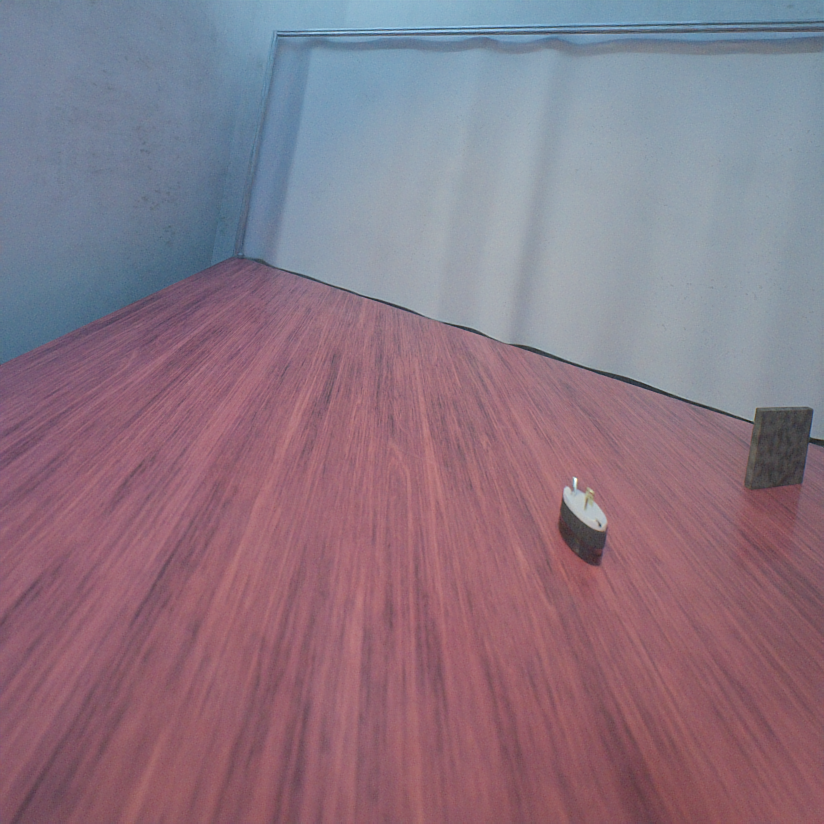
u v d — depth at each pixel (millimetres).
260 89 1144
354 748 170
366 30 852
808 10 637
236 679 186
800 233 550
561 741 184
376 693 190
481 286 737
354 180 865
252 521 269
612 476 381
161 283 919
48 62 538
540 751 179
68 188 608
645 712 200
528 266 698
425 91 817
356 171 865
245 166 1144
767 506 376
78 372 400
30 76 516
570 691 204
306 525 273
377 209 832
